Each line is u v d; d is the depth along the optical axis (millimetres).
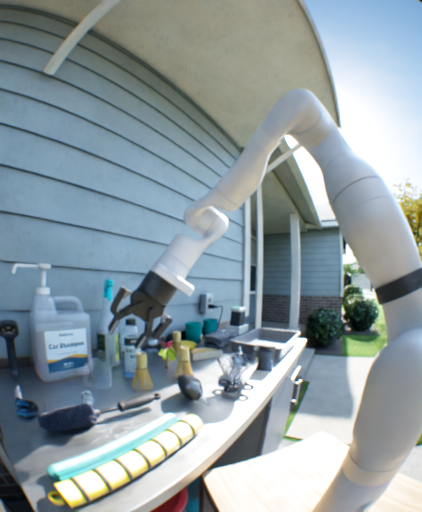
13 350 384
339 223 232
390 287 183
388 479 79
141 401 401
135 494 161
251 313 5171
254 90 1072
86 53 525
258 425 713
